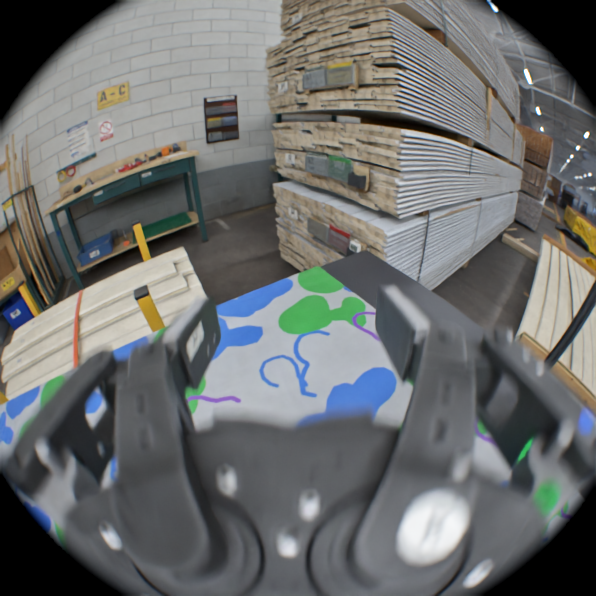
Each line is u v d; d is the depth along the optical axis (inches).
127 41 34.36
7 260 43.95
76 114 42.56
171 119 71.52
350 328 17.29
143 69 49.18
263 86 83.35
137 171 59.31
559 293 42.95
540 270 51.94
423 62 22.92
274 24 61.28
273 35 65.94
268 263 76.82
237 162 100.80
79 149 52.73
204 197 101.24
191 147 84.31
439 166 37.35
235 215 110.96
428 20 17.10
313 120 108.04
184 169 70.39
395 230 39.17
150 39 40.23
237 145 95.78
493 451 9.02
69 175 54.30
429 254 52.23
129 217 83.81
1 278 38.72
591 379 20.78
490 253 87.23
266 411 12.47
